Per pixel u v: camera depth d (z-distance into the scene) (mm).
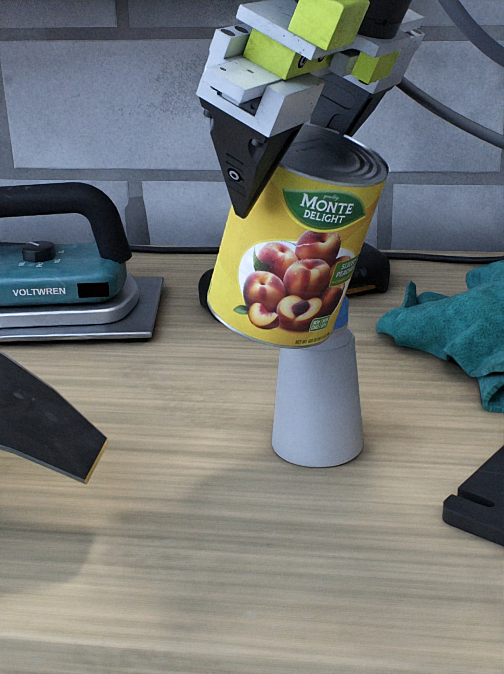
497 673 466
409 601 512
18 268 825
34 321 819
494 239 1014
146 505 599
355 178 494
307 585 526
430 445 654
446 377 744
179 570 541
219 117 438
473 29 412
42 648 498
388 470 628
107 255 837
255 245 509
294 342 534
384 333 813
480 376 730
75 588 530
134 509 596
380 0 446
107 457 652
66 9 976
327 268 512
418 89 561
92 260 838
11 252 862
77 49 991
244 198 477
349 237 507
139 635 495
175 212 1049
